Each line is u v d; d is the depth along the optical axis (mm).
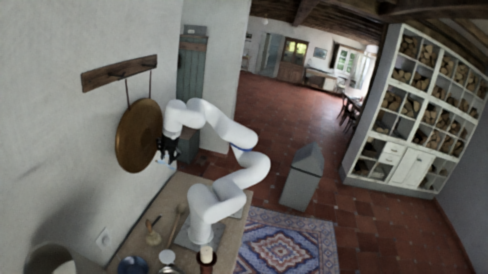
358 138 2792
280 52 8752
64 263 397
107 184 640
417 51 1932
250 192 1226
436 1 917
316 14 4252
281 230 2117
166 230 876
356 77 8506
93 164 553
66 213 434
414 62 2008
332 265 1736
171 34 845
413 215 2449
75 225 471
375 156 2768
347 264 1747
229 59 2493
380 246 1952
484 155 1746
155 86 849
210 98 2785
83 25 378
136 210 875
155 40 741
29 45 240
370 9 2037
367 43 6958
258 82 8021
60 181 412
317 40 8168
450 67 1834
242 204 758
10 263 190
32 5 205
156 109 774
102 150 591
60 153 407
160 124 835
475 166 1917
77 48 388
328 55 8363
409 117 2304
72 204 462
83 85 441
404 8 1423
